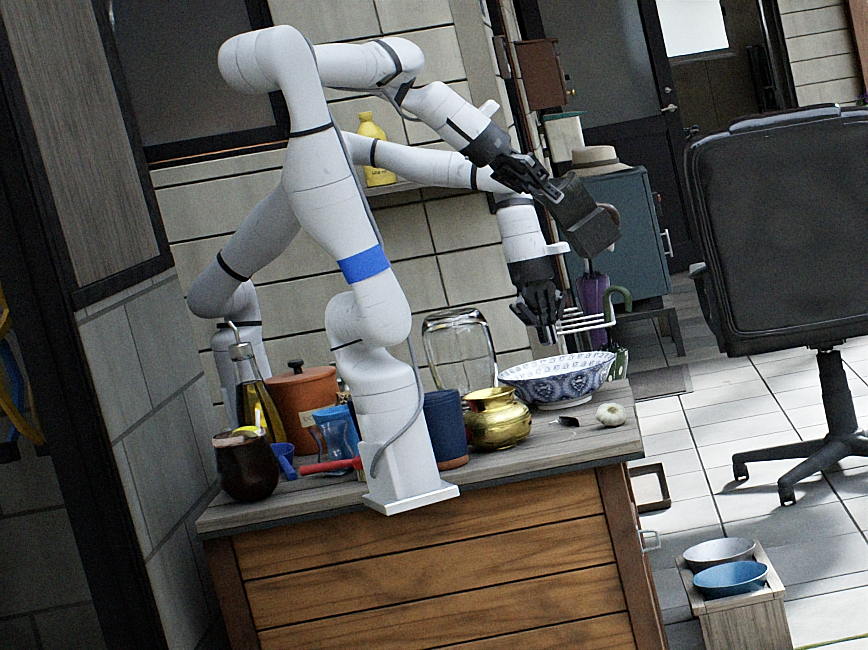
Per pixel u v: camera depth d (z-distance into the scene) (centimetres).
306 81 230.7
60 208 249.6
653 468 492.0
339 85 248.1
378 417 242.0
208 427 305.1
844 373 450.2
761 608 321.7
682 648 339.7
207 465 298.6
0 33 240.6
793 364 623.6
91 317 252.5
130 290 275.8
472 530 266.9
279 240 307.3
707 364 653.0
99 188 271.5
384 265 240.1
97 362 250.5
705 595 326.1
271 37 227.4
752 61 1300.4
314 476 277.6
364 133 411.8
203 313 318.1
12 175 239.7
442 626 268.6
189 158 421.3
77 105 269.8
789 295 420.2
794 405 552.4
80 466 246.7
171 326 295.7
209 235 420.9
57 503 303.4
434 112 261.9
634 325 785.5
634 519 289.8
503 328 432.6
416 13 418.8
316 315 426.7
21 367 299.2
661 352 698.6
